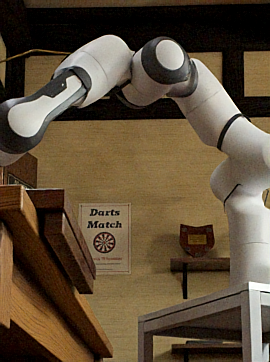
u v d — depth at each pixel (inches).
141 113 168.39
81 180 165.58
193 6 168.62
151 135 167.73
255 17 170.84
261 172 64.55
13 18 157.30
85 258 42.32
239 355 155.38
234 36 172.20
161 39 61.81
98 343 67.32
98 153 167.02
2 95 161.61
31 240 34.43
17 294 37.35
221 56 171.99
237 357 155.29
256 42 171.70
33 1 166.93
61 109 56.54
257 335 53.91
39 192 33.65
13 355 75.36
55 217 33.97
